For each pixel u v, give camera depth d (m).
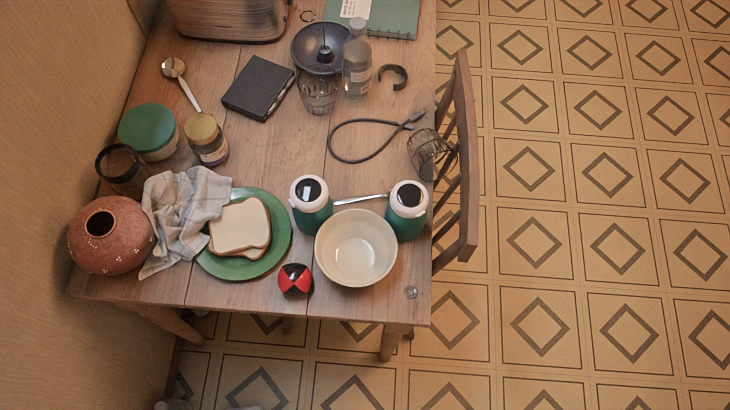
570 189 1.921
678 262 1.803
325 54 1.174
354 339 1.681
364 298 0.977
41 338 0.927
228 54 1.222
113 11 1.091
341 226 1.005
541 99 2.094
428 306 0.972
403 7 1.266
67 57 0.943
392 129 1.137
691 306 1.737
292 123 1.141
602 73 2.155
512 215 1.874
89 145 1.041
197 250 0.983
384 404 1.598
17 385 0.867
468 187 0.921
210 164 1.075
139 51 1.226
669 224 1.865
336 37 1.212
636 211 1.886
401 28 1.237
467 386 1.622
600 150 1.995
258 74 1.164
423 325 0.961
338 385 1.620
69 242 0.906
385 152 1.112
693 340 1.688
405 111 1.158
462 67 1.023
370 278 0.968
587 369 1.647
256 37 1.210
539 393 1.615
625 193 1.917
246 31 1.193
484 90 2.110
